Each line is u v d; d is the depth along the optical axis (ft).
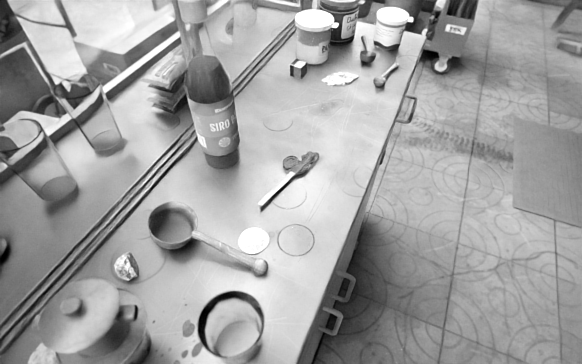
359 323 4.256
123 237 1.833
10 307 1.589
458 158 6.080
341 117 2.480
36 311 1.560
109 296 1.151
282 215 1.937
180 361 1.456
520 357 4.028
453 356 4.026
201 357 1.467
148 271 1.712
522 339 4.156
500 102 7.130
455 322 4.275
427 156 6.099
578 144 6.328
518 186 5.668
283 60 2.948
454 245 4.969
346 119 2.467
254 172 2.136
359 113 2.512
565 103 7.146
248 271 1.721
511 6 10.082
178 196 2.011
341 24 2.959
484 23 9.366
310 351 2.479
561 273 4.711
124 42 4.338
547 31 9.137
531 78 7.711
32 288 1.628
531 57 8.283
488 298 4.475
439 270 4.718
